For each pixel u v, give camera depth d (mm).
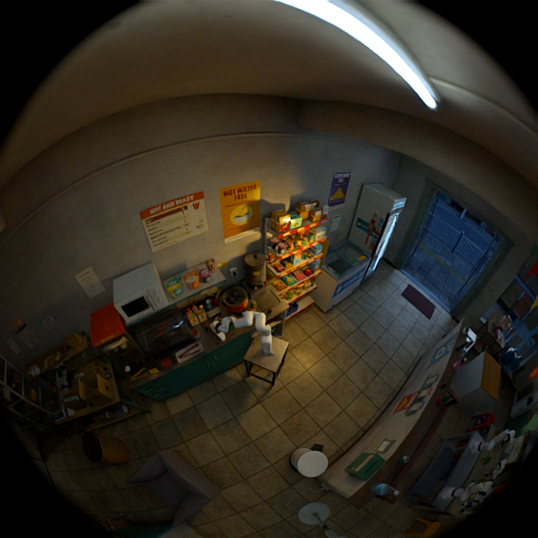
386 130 951
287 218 1944
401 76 274
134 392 1883
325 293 3084
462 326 1745
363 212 2995
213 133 1191
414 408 1336
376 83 428
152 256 1517
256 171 1657
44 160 393
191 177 1333
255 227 2089
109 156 798
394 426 1393
